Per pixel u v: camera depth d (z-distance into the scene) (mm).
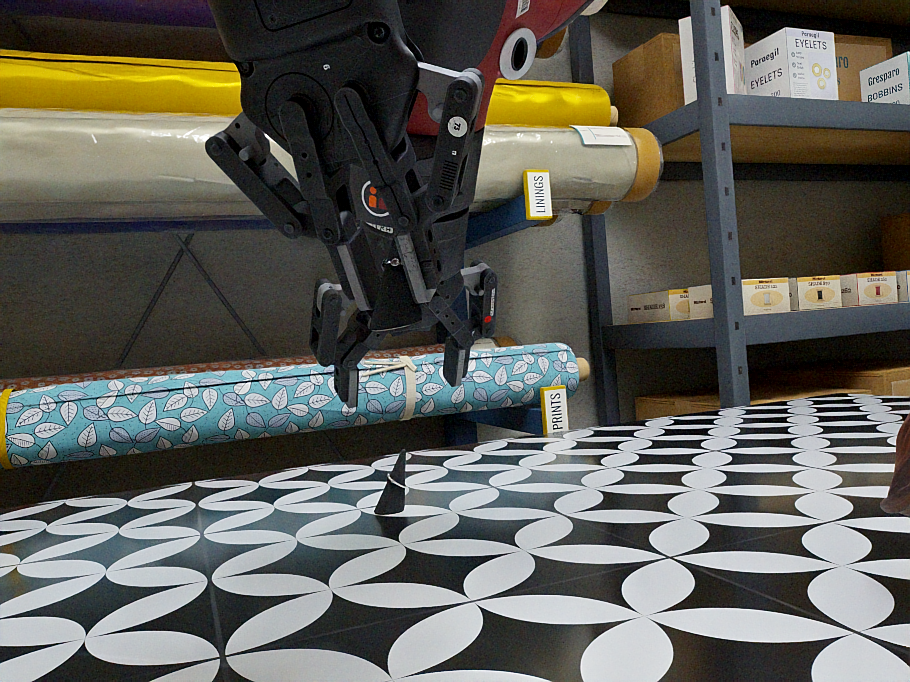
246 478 872
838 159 1830
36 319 1259
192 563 532
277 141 329
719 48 1237
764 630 344
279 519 648
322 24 277
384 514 631
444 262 497
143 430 925
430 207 328
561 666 324
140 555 565
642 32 1729
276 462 1401
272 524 631
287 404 989
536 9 466
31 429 879
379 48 298
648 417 1554
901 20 1949
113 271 1304
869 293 1400
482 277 555
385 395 1040
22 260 1253
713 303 1261
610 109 1247
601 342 1600
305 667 344
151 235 1328
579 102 1225
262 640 380
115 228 1164
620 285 1692
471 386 1089
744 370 1242
